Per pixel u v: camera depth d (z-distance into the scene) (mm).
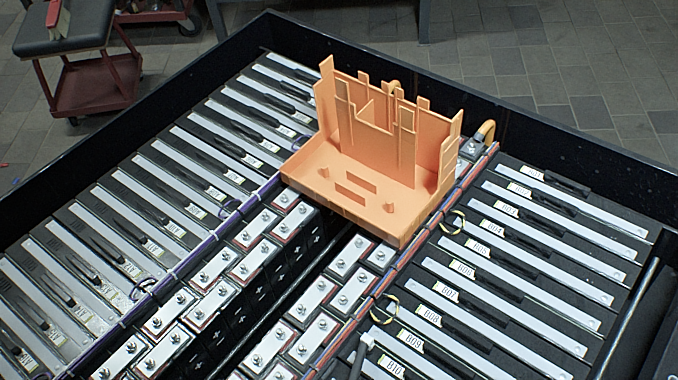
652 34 2243
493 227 678
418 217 655
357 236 680
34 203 774
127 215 735
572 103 2016
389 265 655
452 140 632
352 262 657
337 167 741
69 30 1853
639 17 2327
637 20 2310
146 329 624
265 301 707
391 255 659
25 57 1857
